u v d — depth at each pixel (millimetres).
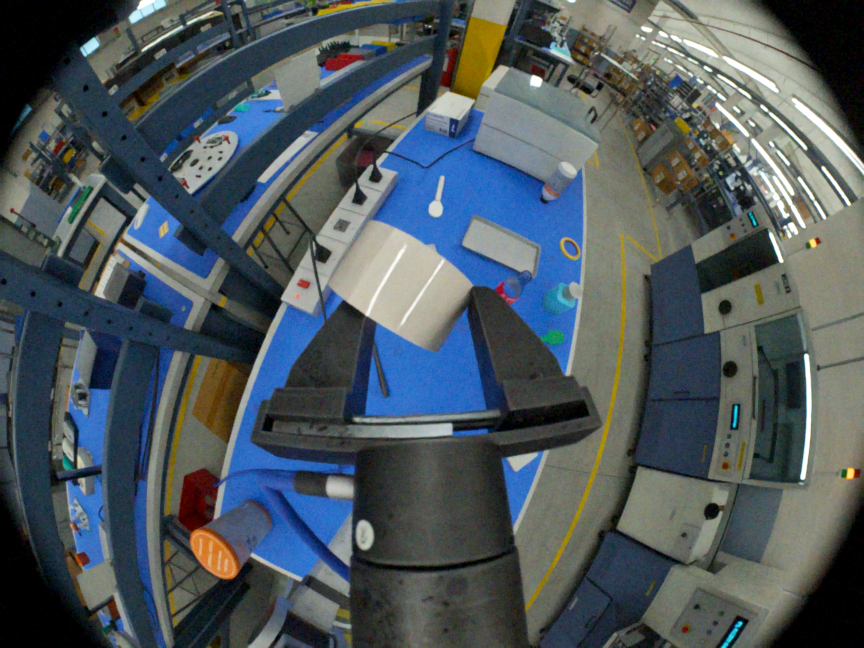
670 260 1525
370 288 122
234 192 410
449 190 649
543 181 709
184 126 195
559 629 812
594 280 1726
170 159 896
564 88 2998
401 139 686
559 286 538
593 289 1701
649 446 1227
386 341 525
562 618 875
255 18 1129
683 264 1363
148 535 236
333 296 529
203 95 187
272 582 853
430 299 128
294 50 280
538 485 1294
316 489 72
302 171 657
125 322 205
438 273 126
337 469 435
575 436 87
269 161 465
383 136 1516
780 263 462
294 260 1397
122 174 130
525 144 602
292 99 404
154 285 423
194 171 490
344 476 77
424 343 137
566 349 587
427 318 131
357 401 101
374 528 51
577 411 94
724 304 910
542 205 698
